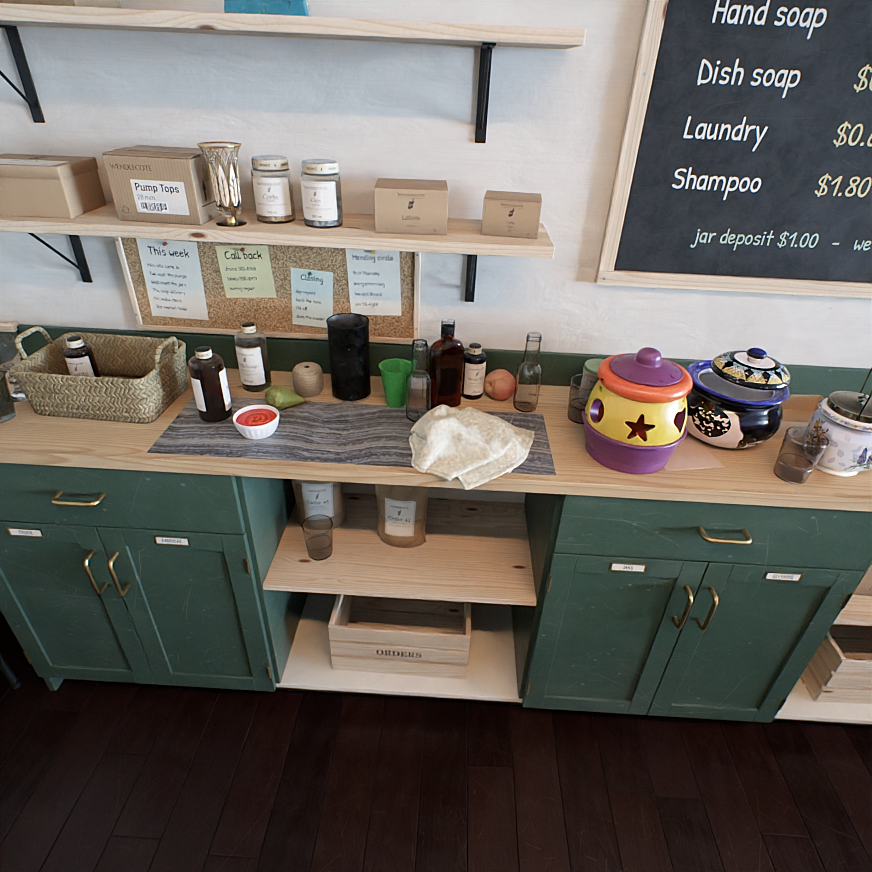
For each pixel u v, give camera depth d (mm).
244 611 1467
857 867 1421
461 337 1502
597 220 1330
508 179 1290
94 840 1409
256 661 1578
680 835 1466
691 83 1166
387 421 1362
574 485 1189
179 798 1496
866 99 1167
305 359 1538
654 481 1201
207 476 1232
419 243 1160
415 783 1549
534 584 1479
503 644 1807
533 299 1438
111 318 1517
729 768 1614
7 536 1357
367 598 1931
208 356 1265
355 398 1425
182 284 1445
